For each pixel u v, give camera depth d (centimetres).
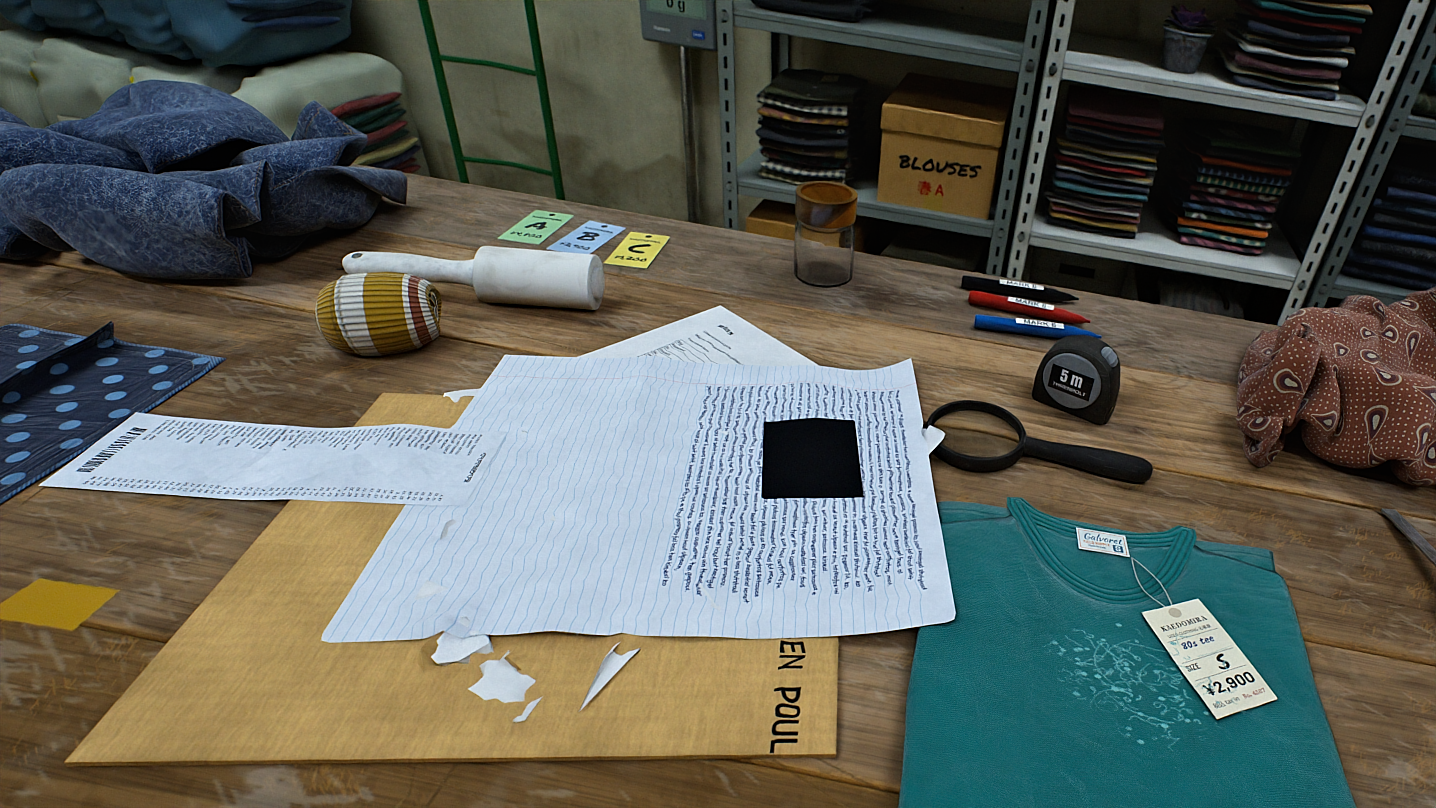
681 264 86.3
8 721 38.6
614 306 77.3
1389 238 192.9
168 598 45.2
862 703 45.2
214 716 39.6
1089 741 43.9
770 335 76.5
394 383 63.5
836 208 80.8
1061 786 41.4
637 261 85.4
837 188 84.7
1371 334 71.1
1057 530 58.1
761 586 50.6
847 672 46.7
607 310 76.5
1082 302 90.8
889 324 81.4
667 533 52.7
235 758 38.1
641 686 43.9
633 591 48.4
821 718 43.6
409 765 39.2
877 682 46.4
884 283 88.6
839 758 42.3
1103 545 57.2
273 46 205.1
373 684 42.0
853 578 51.9
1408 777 45.6
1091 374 68.2
